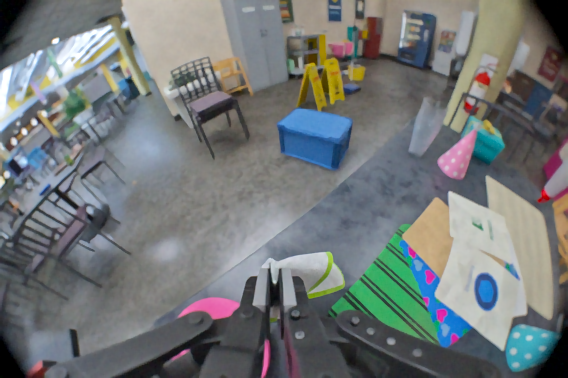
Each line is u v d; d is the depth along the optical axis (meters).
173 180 1.670
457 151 0.352
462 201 0.328
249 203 1.351
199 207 1.387
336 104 2.301
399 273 0.265
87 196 1.811
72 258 1.128
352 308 0.245
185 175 1.690
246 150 1.807
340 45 3.230
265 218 1.246
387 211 0.356
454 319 0.180
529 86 1.474
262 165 1.617
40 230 1.502
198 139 2.141
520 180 0.315
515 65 0.510
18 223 0.581
